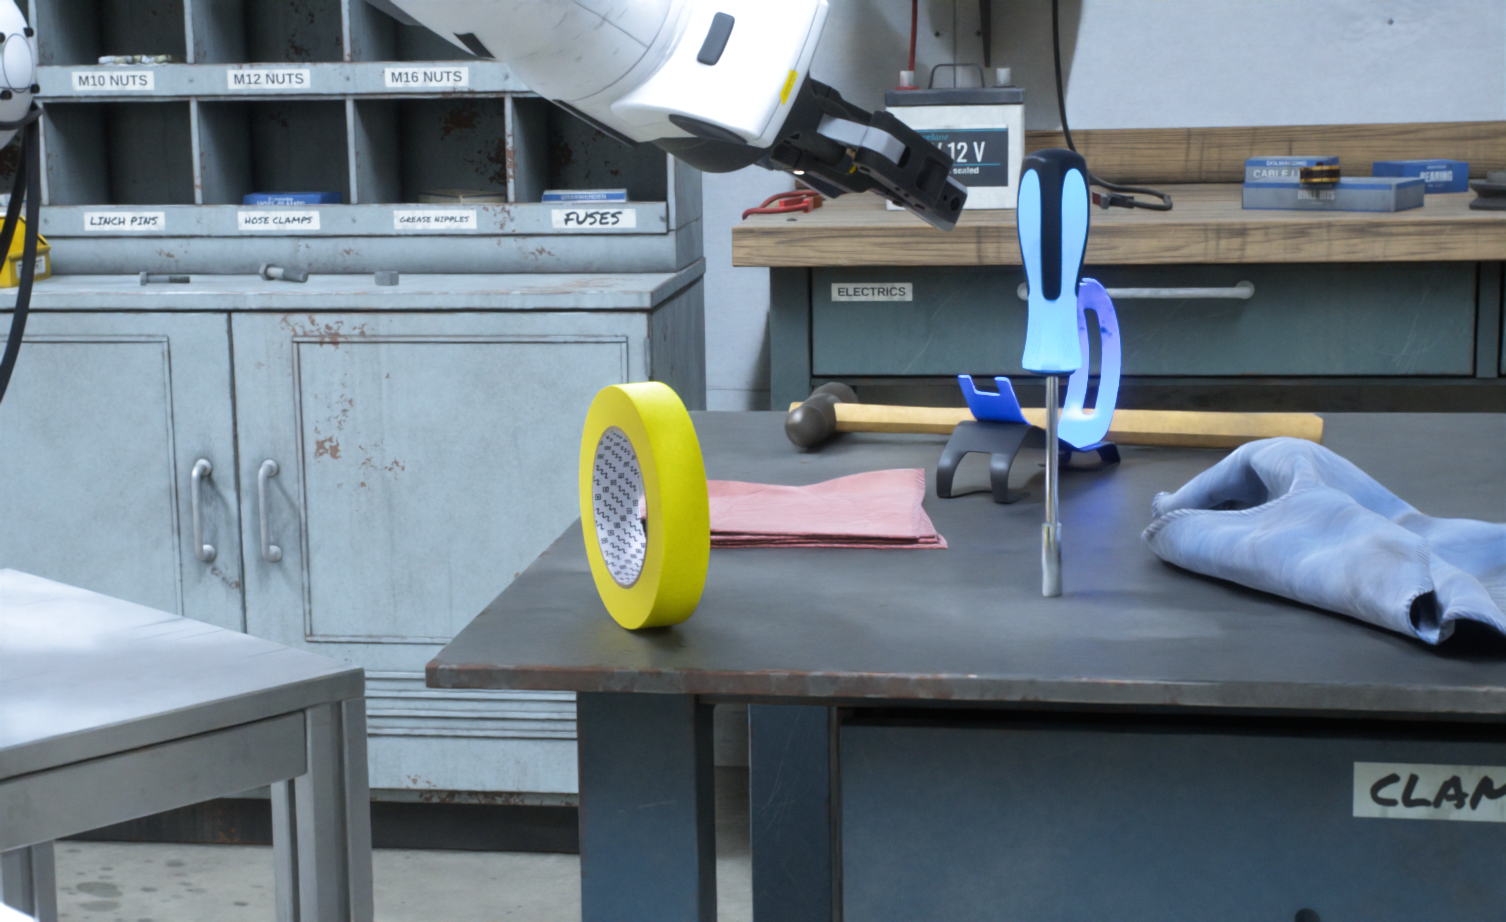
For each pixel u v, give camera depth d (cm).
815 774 193.1
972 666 122.0
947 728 125.9
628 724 129.7
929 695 120.8
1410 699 117.3
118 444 364.7
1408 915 123.8
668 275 368.1
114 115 406.2
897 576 141.6
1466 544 138.2
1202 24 383.1
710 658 124.5
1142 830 125.2
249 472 362.3
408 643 362.8
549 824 370.2
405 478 358.8
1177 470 171.9
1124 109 386.8
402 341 355.4
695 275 385.2
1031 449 181.2
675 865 130.5
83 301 361.6
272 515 362.8
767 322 400.8
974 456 178.9
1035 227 131.9
